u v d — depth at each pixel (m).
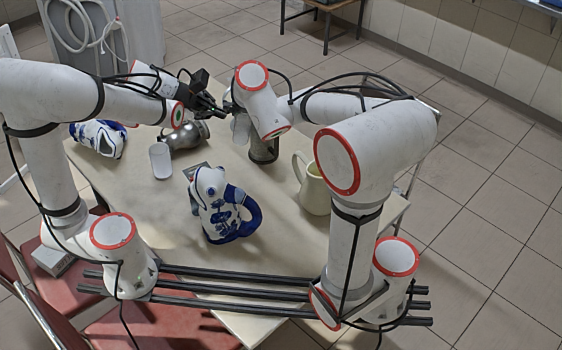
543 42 2.775
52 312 1.093
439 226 2.361
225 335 1.398
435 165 2.713
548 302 2.020
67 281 1.505
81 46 2.796
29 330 1.820
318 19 4.134
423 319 1.137
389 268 0.994
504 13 2.872
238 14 4.158
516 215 2.433
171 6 4.274
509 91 3.141
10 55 2.185
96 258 1.045
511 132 2.996
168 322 1.419
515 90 3.102
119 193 1.446
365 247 0.827
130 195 1.442
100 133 1.497
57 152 0.920
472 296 2.048
